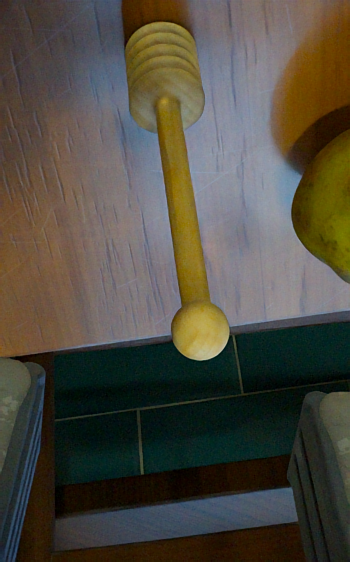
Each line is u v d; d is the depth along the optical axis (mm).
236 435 921
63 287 346
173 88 260
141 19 274
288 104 299
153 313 359
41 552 692
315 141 310
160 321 363
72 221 325
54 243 331
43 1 268
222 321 207
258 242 339
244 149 310
